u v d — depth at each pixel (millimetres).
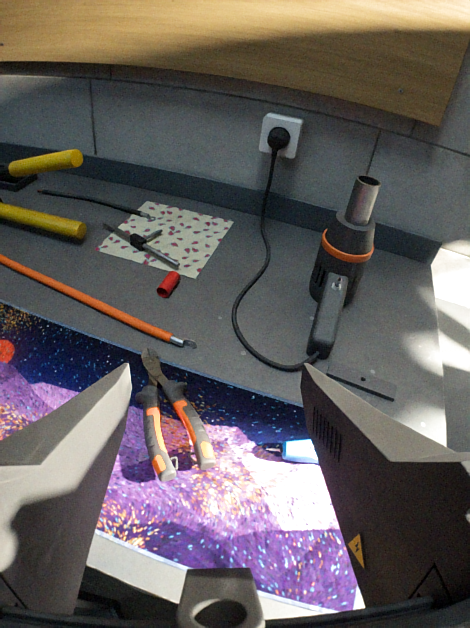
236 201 788
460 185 632
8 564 52
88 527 85
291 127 621
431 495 58
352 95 560
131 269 626
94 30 587
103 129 769
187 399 461
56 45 621
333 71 543
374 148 643
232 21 529
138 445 408
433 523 57
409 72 507
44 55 641
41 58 646
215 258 673
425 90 517
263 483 394
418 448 75
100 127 767
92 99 725
